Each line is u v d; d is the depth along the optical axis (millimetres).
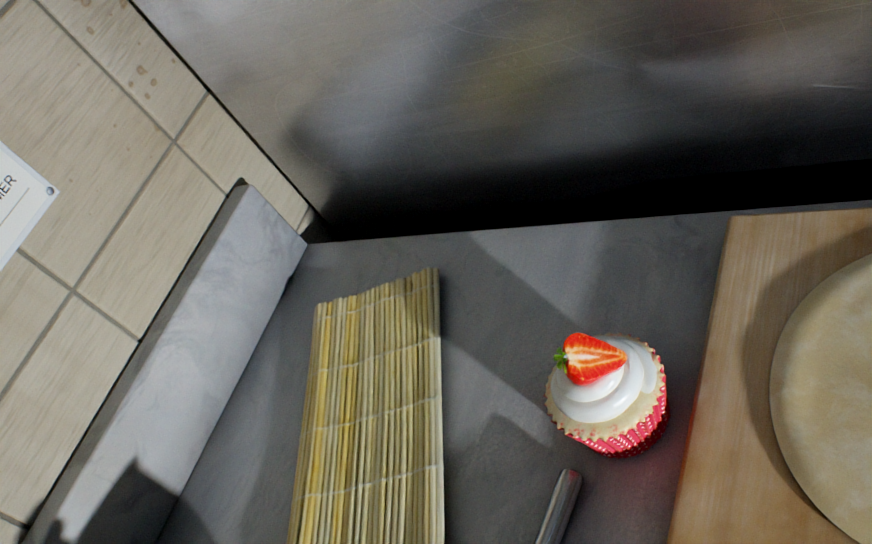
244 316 662
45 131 551
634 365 419
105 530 551
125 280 599
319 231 778
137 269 608
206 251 640
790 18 427
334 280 678
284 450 581
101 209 584
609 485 442
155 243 622
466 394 531
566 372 412
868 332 402
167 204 633
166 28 593
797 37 435
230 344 649
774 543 366
